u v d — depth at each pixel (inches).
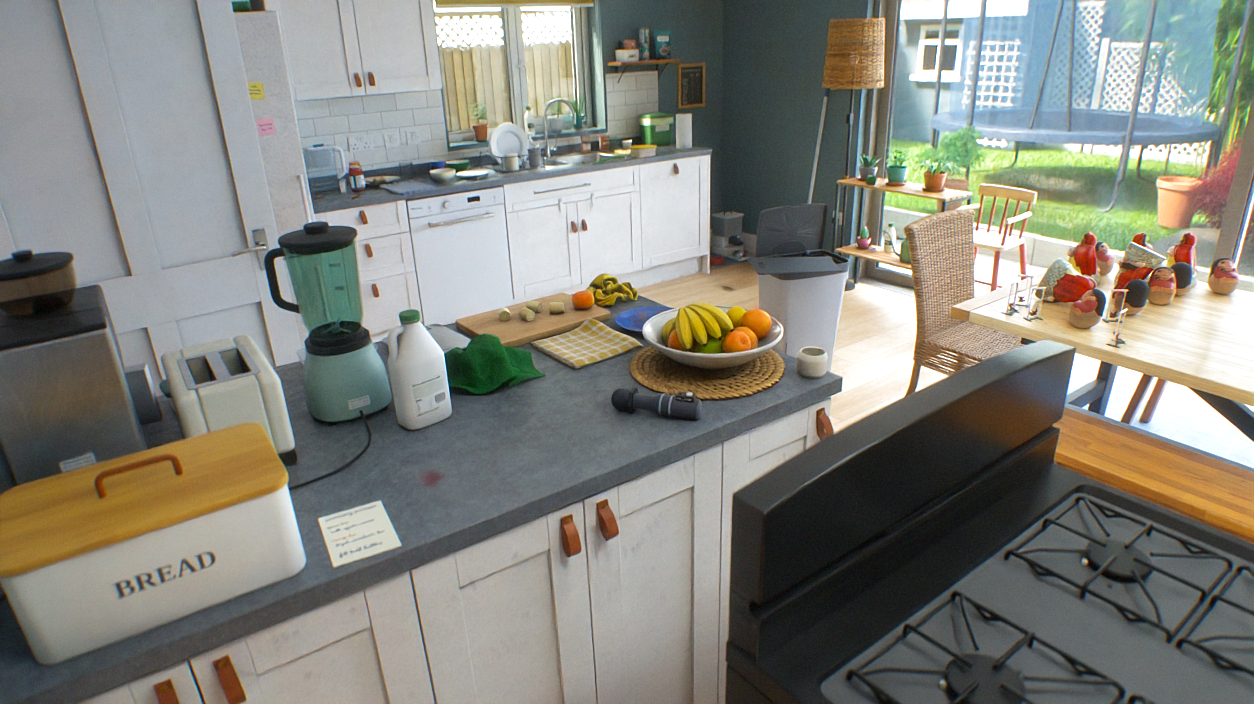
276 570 43.27
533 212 182.64
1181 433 126.14
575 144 209.72
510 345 75.92
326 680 46.73
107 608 38.34
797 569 36.75
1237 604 38.38
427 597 48.92
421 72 167.79
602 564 57.46
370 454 57.26
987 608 39.53
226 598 41.99
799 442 68.01
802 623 38.61
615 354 73.16
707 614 67.20
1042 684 35.59
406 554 46.27
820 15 197.70
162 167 94.73
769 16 211.83
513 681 56.22
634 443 57.51
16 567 35.16
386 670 48.74
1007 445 47.32
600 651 60.35
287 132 143.23
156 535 38.76
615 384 67.42
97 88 87.53
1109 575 42.24
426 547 46.97
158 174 94.67
